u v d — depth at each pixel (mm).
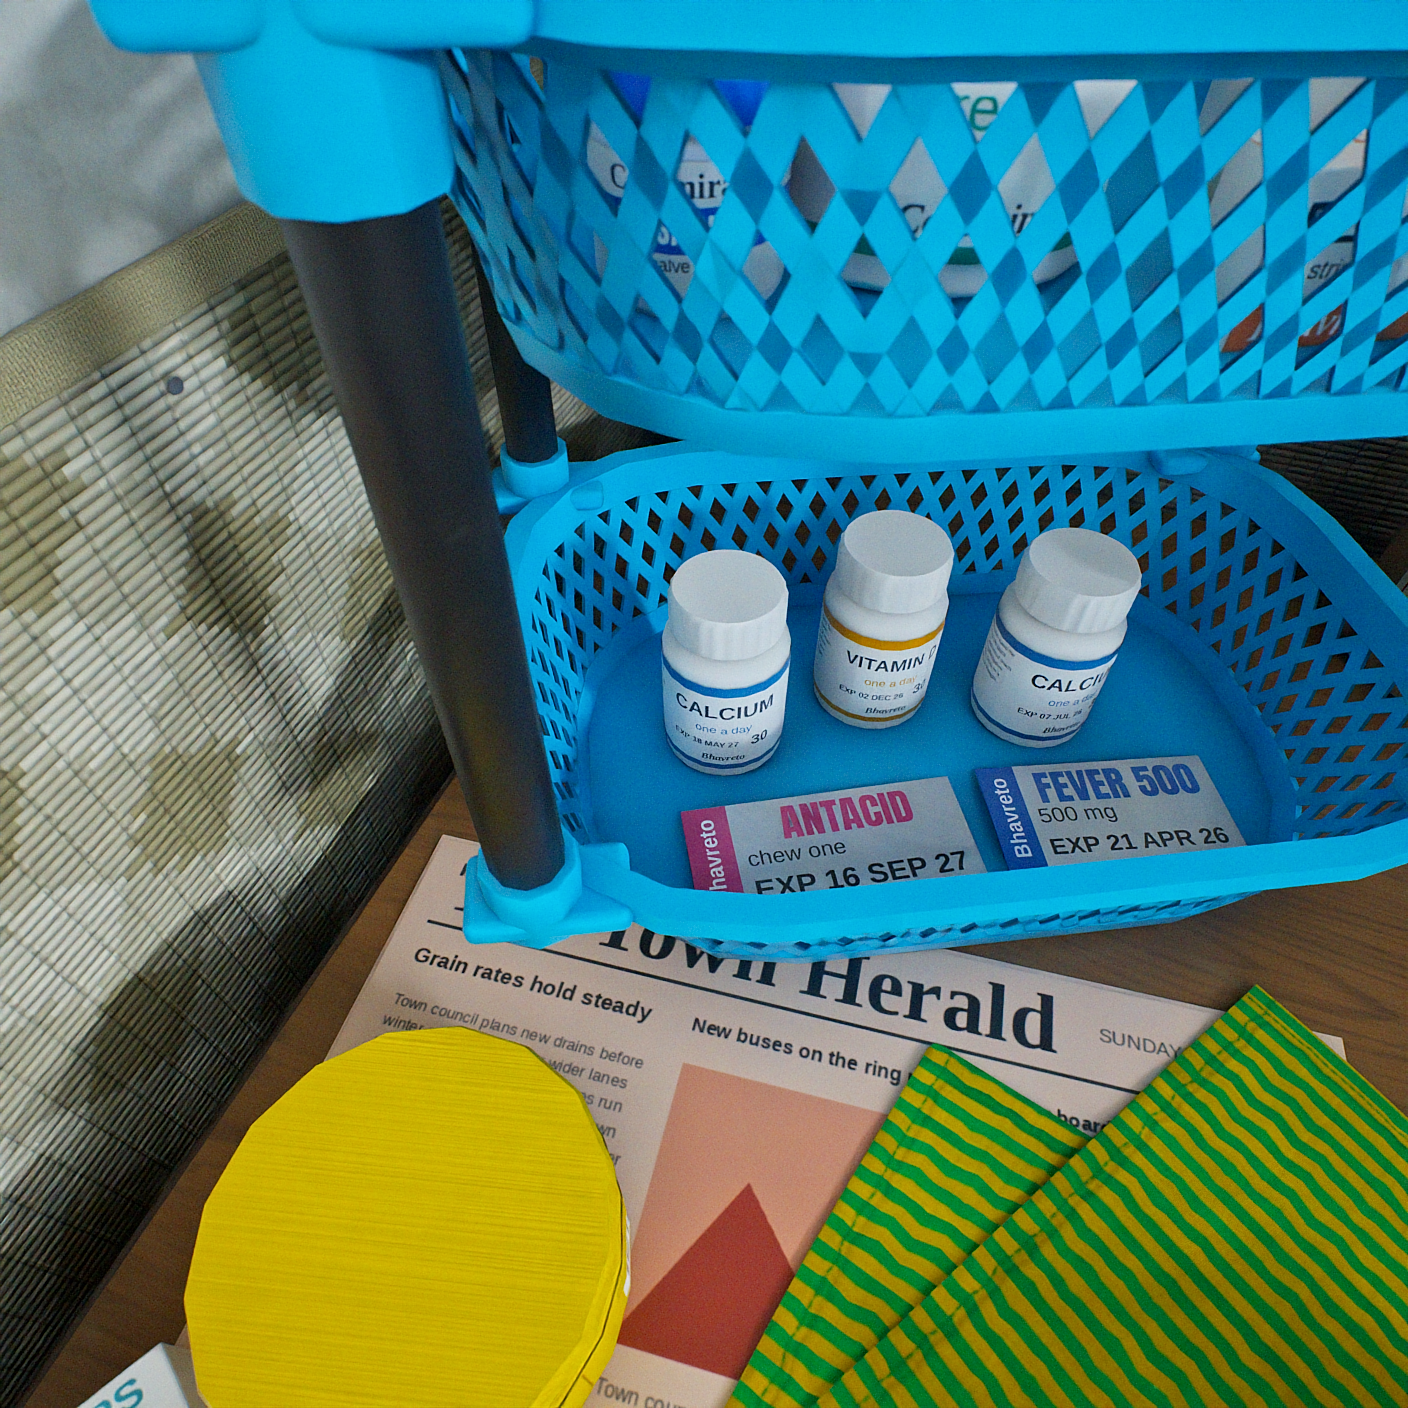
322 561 295
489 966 291
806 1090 268
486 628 153
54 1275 267
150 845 258
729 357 170
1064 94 102
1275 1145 258
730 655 291
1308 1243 241
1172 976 294
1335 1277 236
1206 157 111
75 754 227
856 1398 218
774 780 336
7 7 174
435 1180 202
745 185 111
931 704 362
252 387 248
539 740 183
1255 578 353
